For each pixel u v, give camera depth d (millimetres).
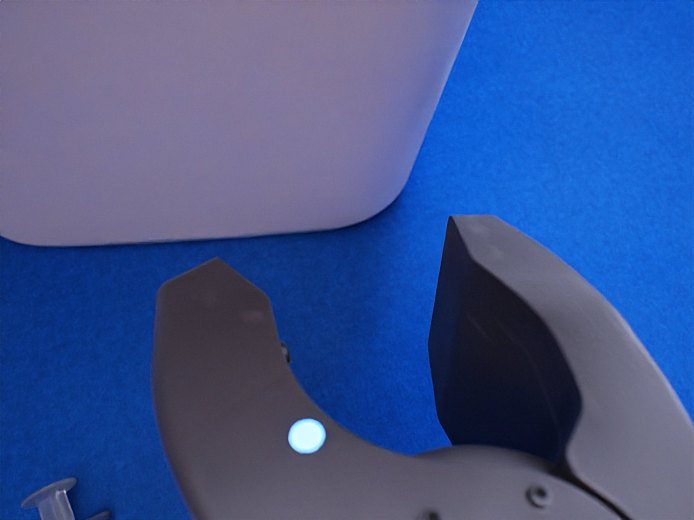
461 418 160
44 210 237
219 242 296
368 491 82
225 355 104
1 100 168
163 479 247
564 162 326
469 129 334
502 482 83
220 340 108
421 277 292
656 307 290
